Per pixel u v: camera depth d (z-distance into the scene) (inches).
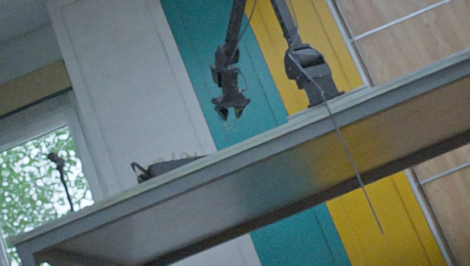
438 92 91.81
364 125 93.40
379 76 144.04
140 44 149.91
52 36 181.33
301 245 135.66
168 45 148.68
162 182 84.05
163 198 83.99
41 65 179.80
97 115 147.37
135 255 115.72
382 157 116.16
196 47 148.09
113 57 150.01
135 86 147.80
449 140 123.06
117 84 148.43
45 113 182.21
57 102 181.81
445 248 134.45
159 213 96.37
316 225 136.18
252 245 136.55
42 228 86.60
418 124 104.10
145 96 146.99
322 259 134.53
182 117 144.86
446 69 83.03
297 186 112.70
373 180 123.21
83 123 174.60
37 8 174.51
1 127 182.98
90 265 103.16
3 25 175.86
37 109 182.86
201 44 148.10
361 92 83.31
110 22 152.03
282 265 135.23
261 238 136.65
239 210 113.28
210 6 149.88
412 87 83.07
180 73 146.84
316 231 135.91
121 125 146.16
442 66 82.77
